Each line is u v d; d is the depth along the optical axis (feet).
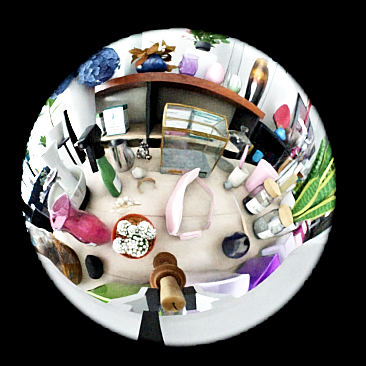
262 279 0.374
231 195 1.107
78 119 0.413
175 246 0.674
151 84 0.735
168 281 0.175
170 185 1.041
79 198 0.535
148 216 0.791
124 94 1.163
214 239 0.749
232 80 0.636
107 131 1.215
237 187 1.223
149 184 1.001
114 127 1.204
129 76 0.524
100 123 1.061
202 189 1.084
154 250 0.626
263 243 0.732
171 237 0.716
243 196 1.138
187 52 0.372
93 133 0.356
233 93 0.774
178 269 0.257
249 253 0.665
